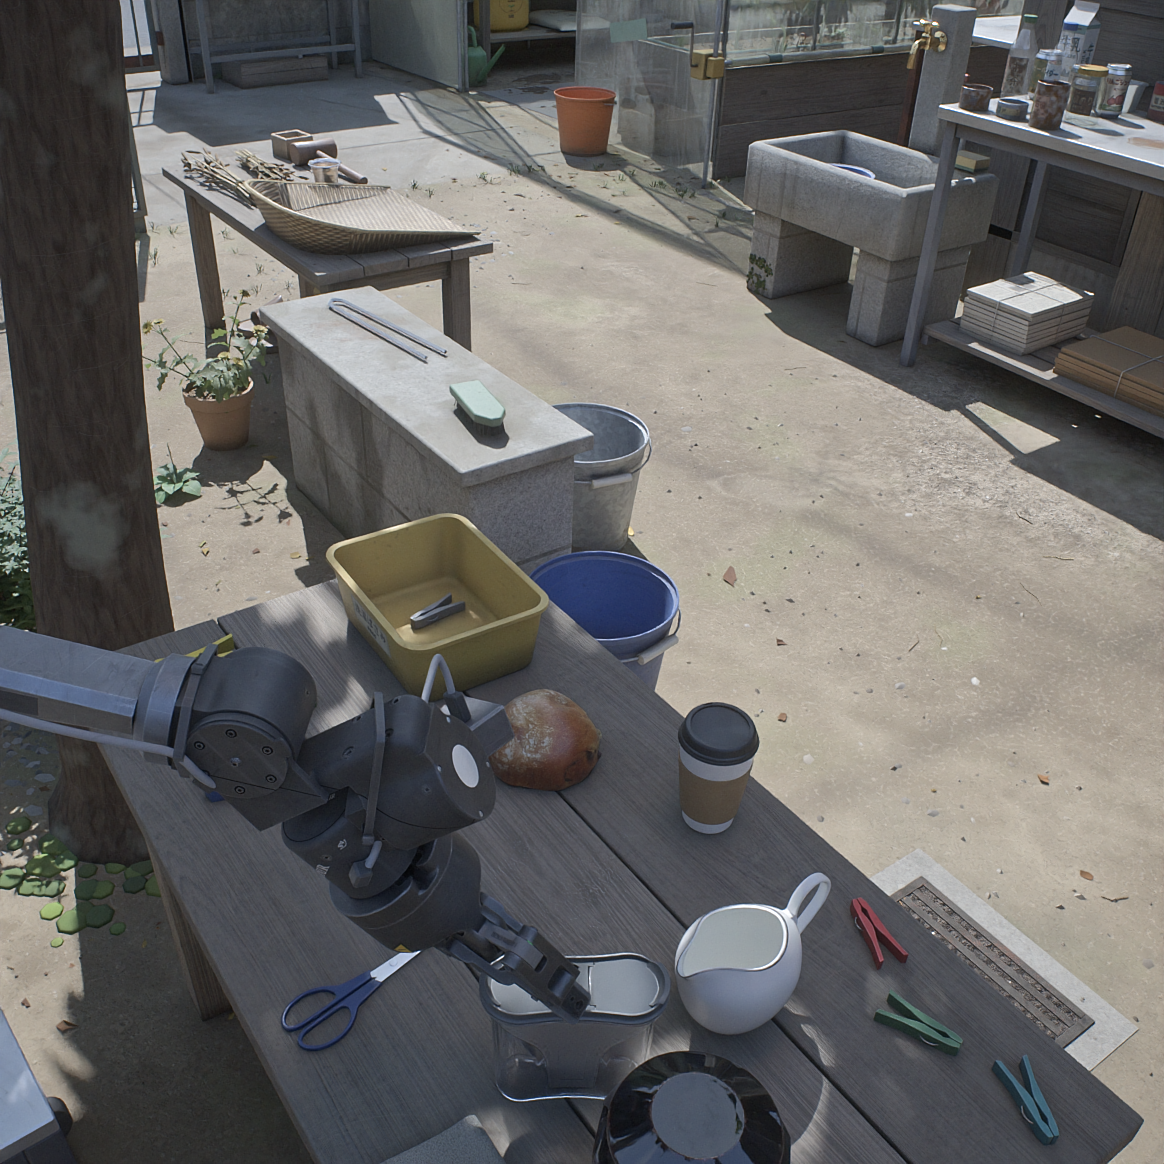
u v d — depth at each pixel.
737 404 2.936
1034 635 2.147
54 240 1.209
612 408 2.332
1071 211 3.225
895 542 2.406
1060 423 2.910
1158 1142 1.318
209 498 2.473
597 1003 0.709
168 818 0.968
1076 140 2.529
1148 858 1.689
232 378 2.435
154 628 1.517
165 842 0.945
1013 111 2.665
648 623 1.933
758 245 3.535
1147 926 1.584
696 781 0.928
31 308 1.252
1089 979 1.508
